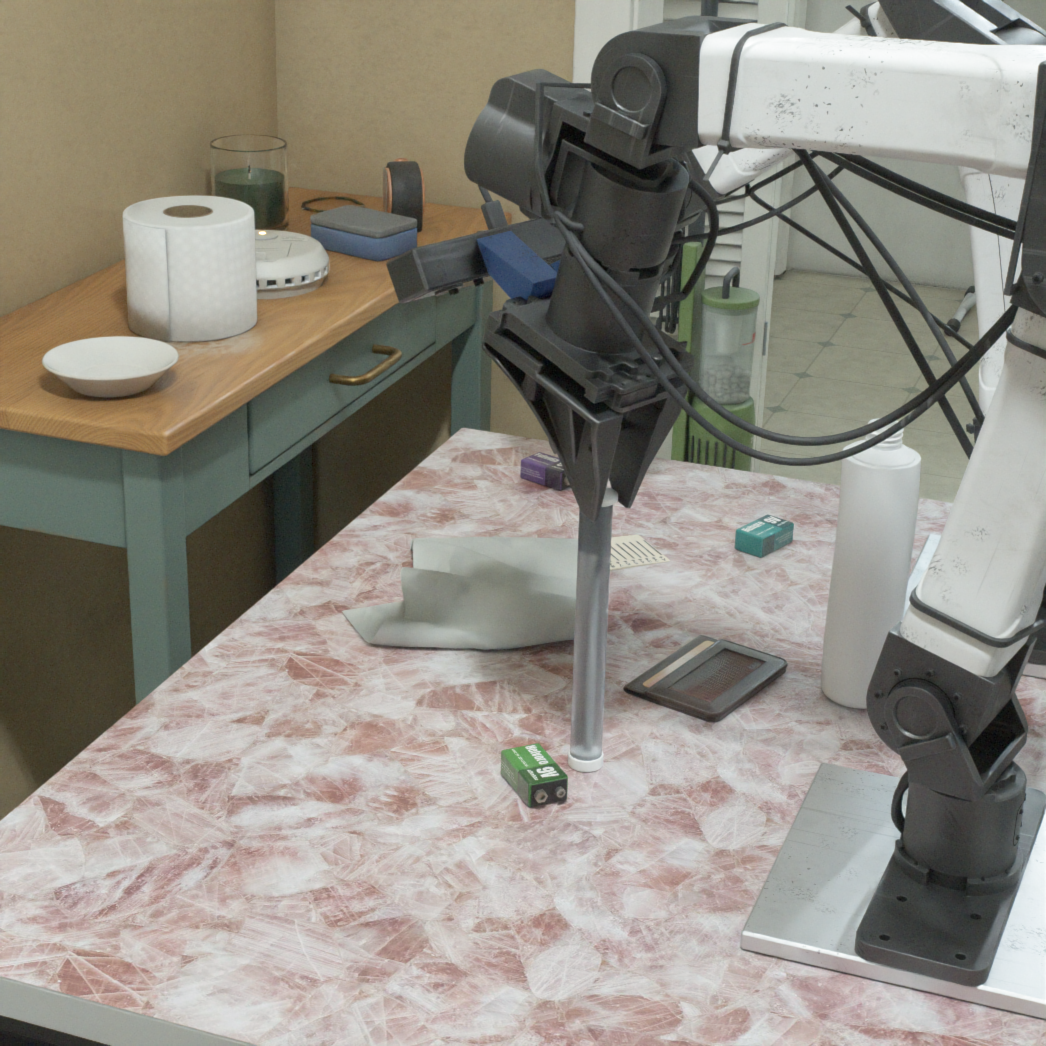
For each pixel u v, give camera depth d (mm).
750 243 3397
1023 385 980
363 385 1919
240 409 1687
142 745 1263
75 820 1179
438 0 2134
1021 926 1079
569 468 1164
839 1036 1008
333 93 2217
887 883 1097
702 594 1489
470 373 2214
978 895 1087
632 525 1606
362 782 1227
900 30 1323
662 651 1400
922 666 1053
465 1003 1026
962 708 1048
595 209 1076
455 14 2133
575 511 1631
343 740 1274
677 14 3290
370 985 1038
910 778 1070
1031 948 1061
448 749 1267
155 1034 1014
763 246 3394
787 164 4731
